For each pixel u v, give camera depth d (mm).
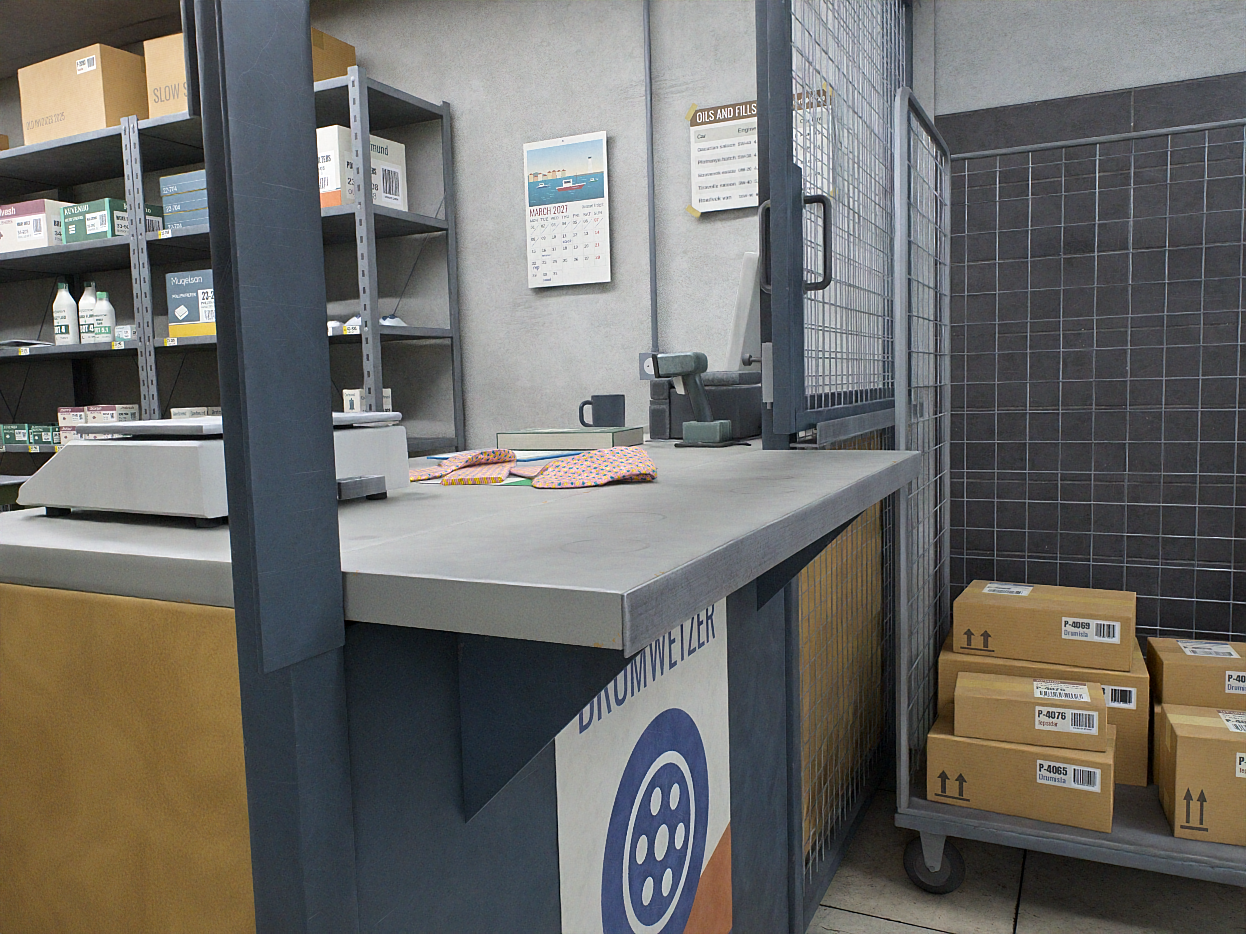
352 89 2811
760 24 1596
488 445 3295
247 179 576
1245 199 2273
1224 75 2269
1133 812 1894
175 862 773
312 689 639
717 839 1379
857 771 2600
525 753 786
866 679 2515
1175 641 2157
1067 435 2491
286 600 609
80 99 3395
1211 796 1759
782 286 1489
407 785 750
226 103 563
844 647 2163
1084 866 2070
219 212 612
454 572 644
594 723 1030
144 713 773
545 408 3180
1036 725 1887
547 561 674
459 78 3207
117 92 3376
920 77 2568
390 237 3348
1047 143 2280
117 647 780
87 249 3418
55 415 4317
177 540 822
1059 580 2533
